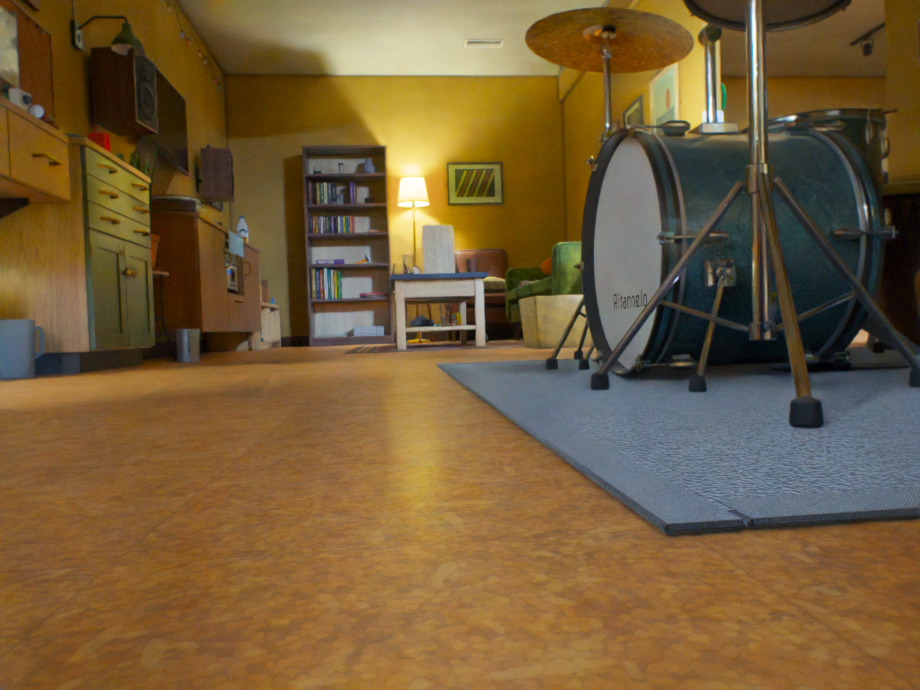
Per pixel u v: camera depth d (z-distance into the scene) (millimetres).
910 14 2312
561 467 550
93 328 2515
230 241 4334
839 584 291
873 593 280
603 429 702
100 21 3631
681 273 1118
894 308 2075
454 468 561
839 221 1146
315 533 391
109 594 308
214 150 5292
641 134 1203
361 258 6589
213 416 990
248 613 282
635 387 1148
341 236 6372
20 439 820
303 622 271
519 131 6737
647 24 1742
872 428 651
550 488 480
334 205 6276
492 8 5295
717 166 1161
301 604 289
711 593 286
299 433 790
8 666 243
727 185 1142
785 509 384
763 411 796
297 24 5453
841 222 1146
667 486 447
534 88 6743
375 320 6616
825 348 1250
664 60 1945
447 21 5492
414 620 269
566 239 6809
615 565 323
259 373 2085
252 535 392
